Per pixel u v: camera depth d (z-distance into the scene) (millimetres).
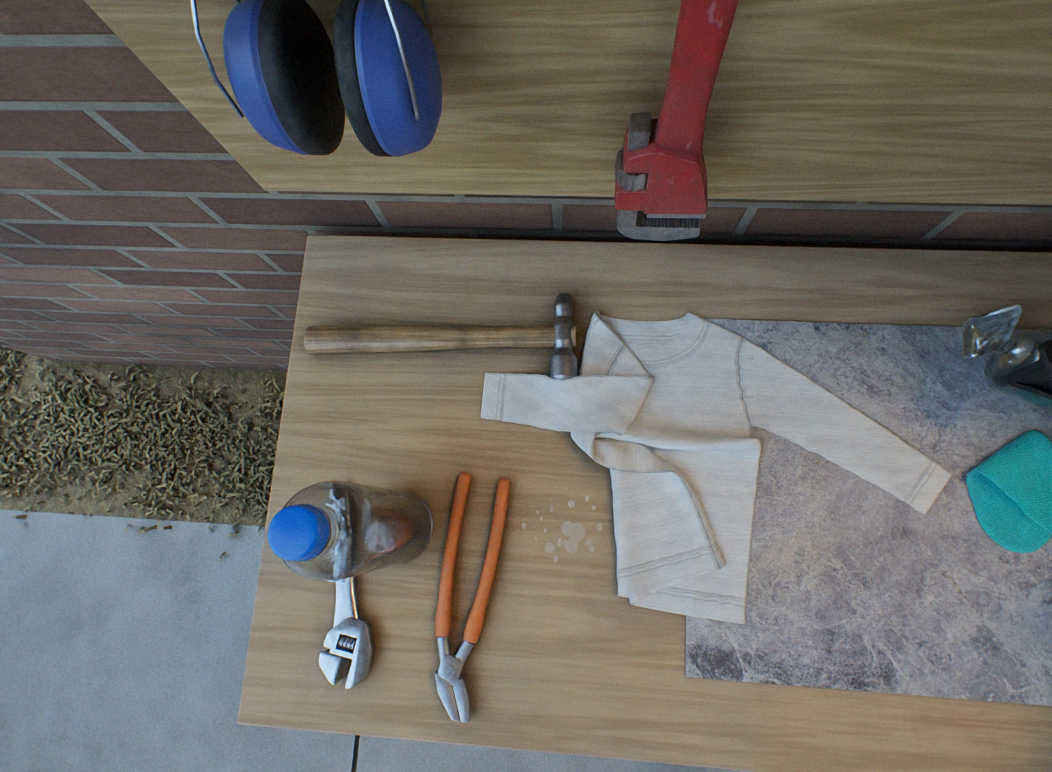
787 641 596
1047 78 413
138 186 678
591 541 631
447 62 431
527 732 598
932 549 604
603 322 663
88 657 1490
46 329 1326
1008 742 567
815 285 670
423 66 352
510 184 587
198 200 702
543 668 609
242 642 1472
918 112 453
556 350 653
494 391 668
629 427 636
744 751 581
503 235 744
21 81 513
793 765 576
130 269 935
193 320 1189
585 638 612
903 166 521
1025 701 571
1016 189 544
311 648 629
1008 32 377
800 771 574
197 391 1613
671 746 586
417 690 613
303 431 677
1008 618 587
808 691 588
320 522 411
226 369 1620
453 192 608
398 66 338
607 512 636
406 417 672
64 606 1520
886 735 575
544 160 544
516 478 650
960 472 617
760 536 618
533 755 1376
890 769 570
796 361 652
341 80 339
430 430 667
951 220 646
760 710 587
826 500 621
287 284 959
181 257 875
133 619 1502
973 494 609
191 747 1431
